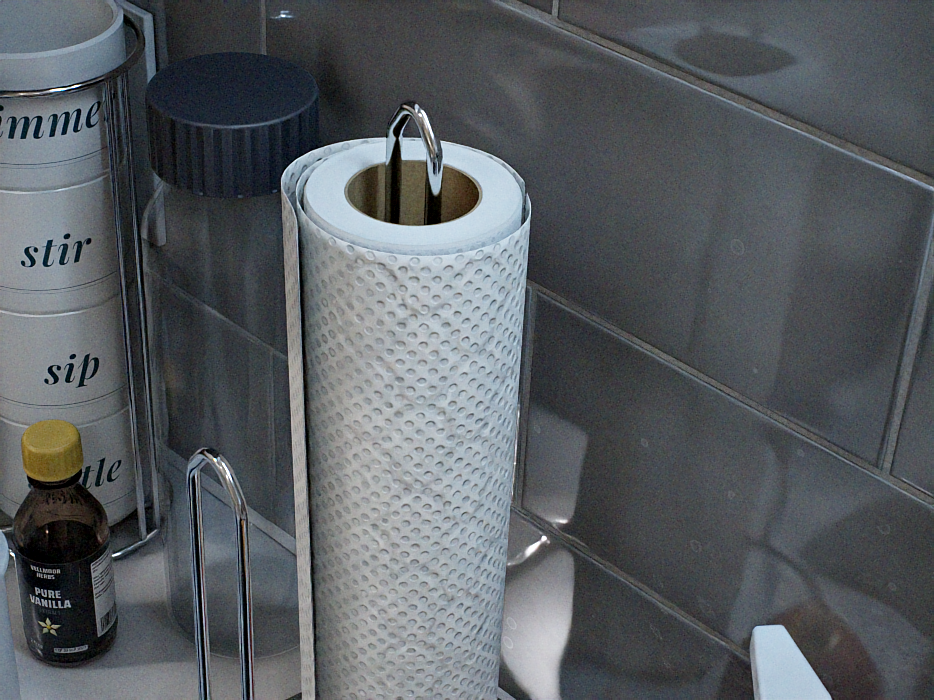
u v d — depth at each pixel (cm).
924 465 56.2
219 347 83.7
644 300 62.3
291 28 70.7
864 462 58.1
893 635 59.9
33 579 75.6
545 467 69.7
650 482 65.7
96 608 77.1
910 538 57.8
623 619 69.9
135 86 79.3
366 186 57.6
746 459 61.7
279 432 82.8
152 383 89.6
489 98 64.1
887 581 59.2
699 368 61.7
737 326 59.6
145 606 81.9
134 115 80.3
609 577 69.5
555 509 70.3
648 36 57.6
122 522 86.7
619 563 68.7
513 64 62.5
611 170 61.1
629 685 71.2
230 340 82.8
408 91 67.1
